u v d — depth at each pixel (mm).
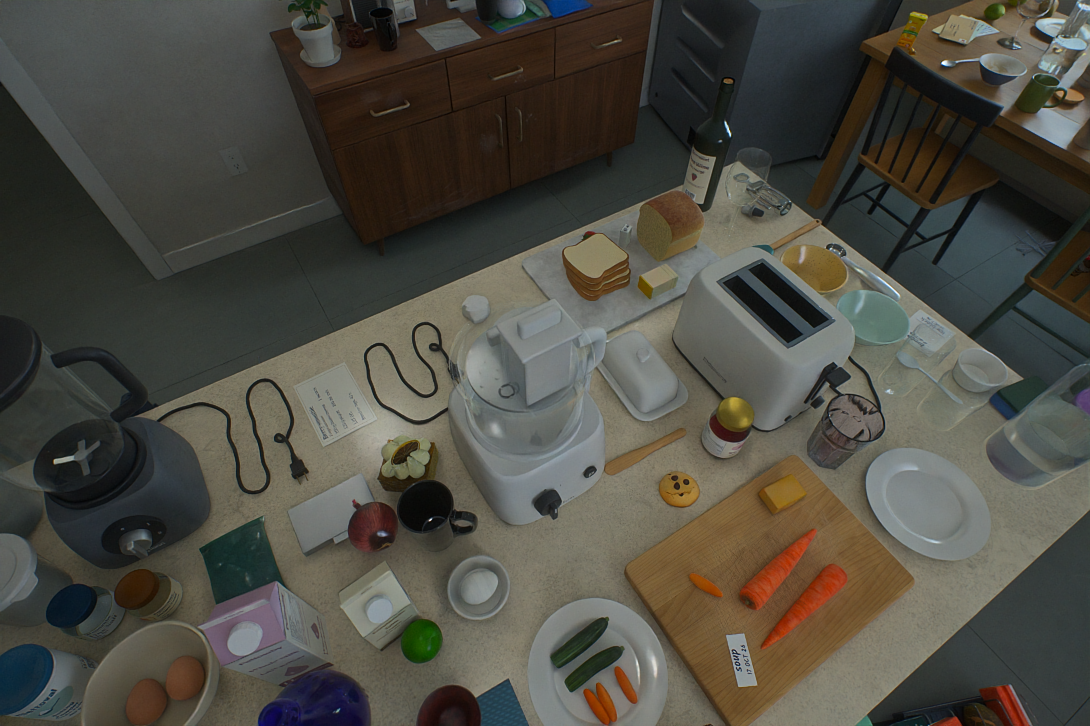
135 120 2018
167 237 2364
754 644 799
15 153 2952
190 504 863
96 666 784
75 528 777
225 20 1955
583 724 750
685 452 994
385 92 1974
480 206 2759
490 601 841
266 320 2335
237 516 918
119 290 2419
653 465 979
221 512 921
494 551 891
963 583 872
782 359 878
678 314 1175
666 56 2948
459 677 791
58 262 2509
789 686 770
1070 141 1839
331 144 2000
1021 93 1928
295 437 1001
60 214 2688
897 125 3201
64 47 1783
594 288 1158
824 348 889
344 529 892
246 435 1002
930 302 2438
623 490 952
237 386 1060
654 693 768
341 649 809
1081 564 1807
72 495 761
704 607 827
